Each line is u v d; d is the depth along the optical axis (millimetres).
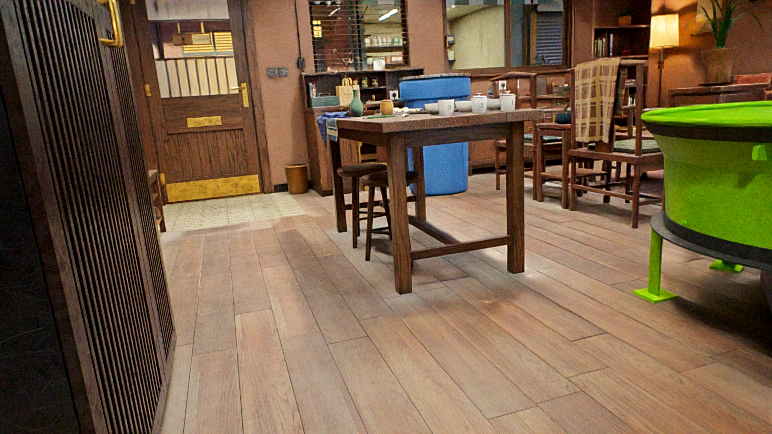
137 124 1548
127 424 965
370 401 1428
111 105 1210
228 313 2119
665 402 1334
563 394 1400
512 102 2181
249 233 3461
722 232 1513
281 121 4925
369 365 1623
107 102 1195
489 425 1290
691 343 1622
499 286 2208
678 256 2430
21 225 685
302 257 2829
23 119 662
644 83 5794
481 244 2277
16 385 722
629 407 1323
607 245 2672
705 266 2279
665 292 1993
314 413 1391
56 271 710
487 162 5237
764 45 4955
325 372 1599
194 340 1889
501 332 1785
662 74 6126
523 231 2313
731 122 1346
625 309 1899
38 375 729
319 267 2635
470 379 1504
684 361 1523
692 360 1525
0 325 701
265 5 4675
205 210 4382
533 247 2725
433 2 5144
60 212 758
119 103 1322
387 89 5027
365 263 2648
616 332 1729
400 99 4361
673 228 1740
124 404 977
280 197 4762
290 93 4899
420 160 3377
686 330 1708
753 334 1652
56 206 735
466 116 2039
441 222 3400
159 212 3545
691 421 1253
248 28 4656
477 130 2162
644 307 1905
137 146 1506
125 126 1361
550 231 3007
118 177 1202
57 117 820
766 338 1622
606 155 3056
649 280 1991
